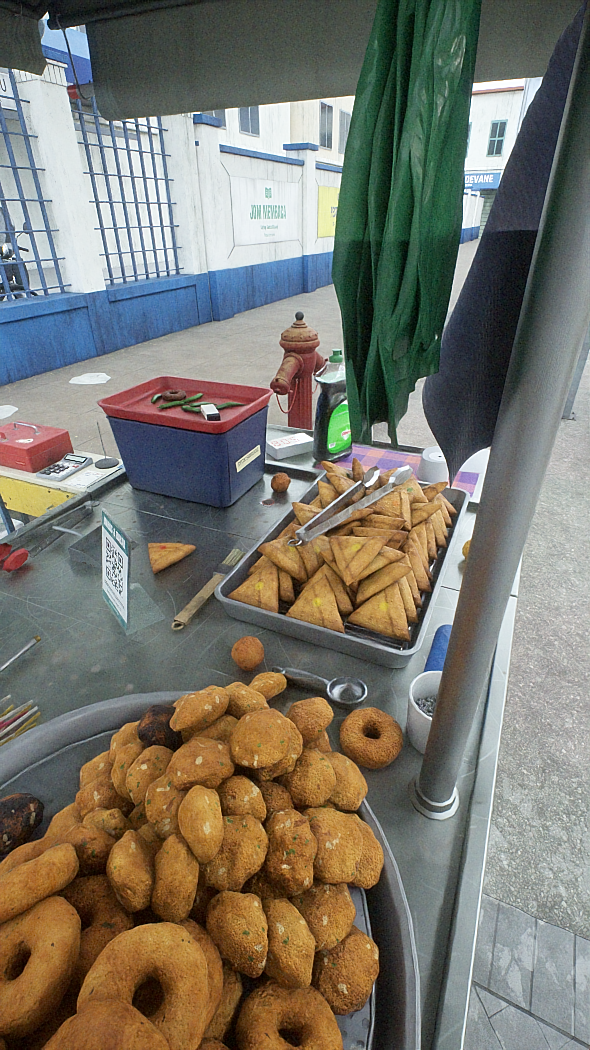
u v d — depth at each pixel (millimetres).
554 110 280
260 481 1111
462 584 364
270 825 385
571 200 225
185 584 803
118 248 5363
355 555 682
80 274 4799
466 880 429
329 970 349
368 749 522
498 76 866
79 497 1023
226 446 931
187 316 6406
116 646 689
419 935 409
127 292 5351
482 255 314
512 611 717
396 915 385
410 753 547
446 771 457
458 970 378
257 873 378
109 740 534
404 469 882
